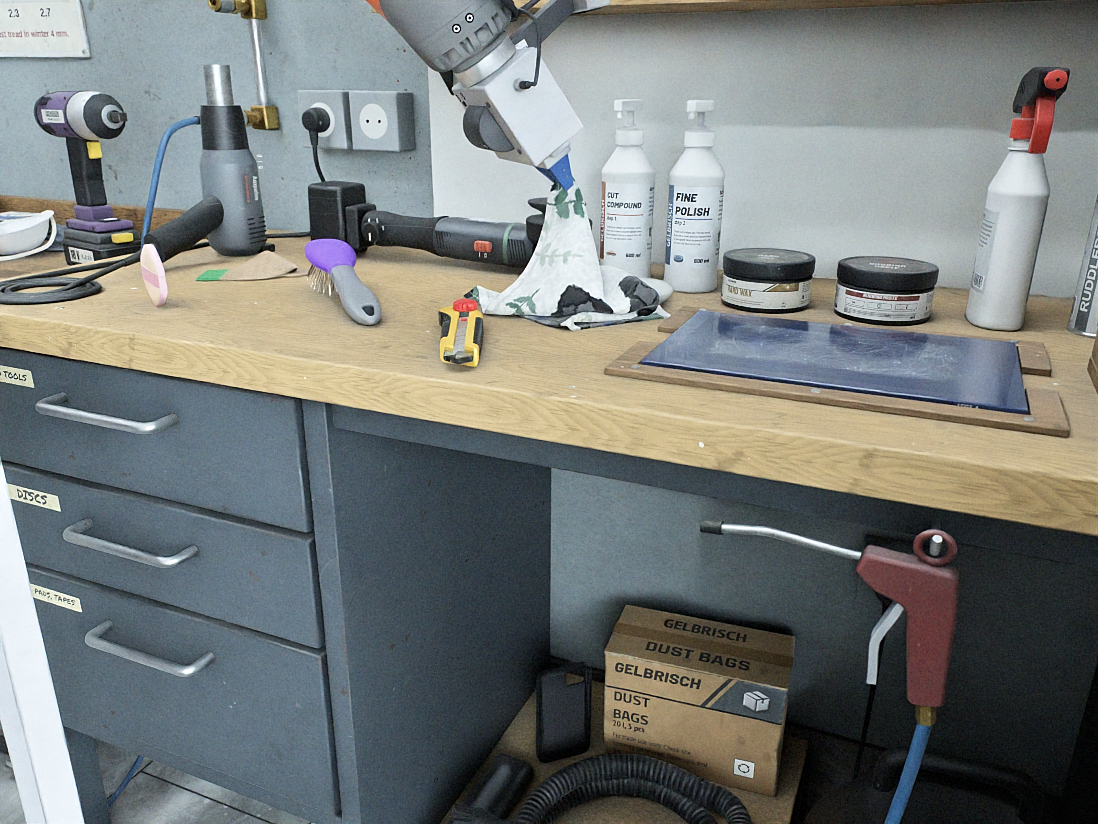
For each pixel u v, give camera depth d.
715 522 0.673
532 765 1.321
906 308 0.908
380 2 0.797
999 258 0.877
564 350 0.828
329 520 0.886
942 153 1.041
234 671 1.015
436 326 0.908
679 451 0.675
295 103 1.417
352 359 0.798
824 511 0.680
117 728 1.153
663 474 0.726
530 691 1.469
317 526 0.895
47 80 1.617
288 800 1.066
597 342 0.854
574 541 1.471
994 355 0.783
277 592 0.942
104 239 1.369
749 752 1.252
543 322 0.915
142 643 1.070
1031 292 1.050
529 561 1.379
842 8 1.035
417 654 1.085
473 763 1.295
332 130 1.347
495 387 0.727
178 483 0.950
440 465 1.067
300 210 1.481
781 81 1.087
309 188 1.233
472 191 1.306
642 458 0.729
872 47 1.036
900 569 0.616
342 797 1.020
